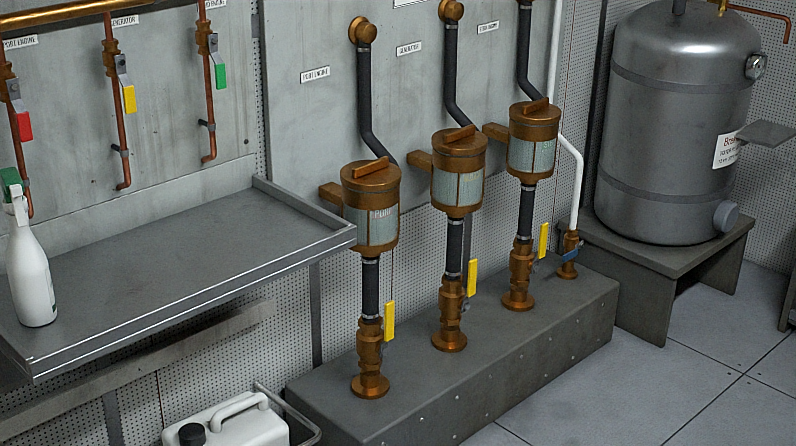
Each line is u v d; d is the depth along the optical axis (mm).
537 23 2346
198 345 1879
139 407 1886
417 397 2105
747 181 3003
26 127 1393
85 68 1519
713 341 2667
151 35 1584
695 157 2461
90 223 1629
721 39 2340
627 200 2586
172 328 1875
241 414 1935
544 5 2341
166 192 1721
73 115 1533
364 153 2063
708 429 2320
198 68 1675
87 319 1426
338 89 1939
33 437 1726
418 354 2254
